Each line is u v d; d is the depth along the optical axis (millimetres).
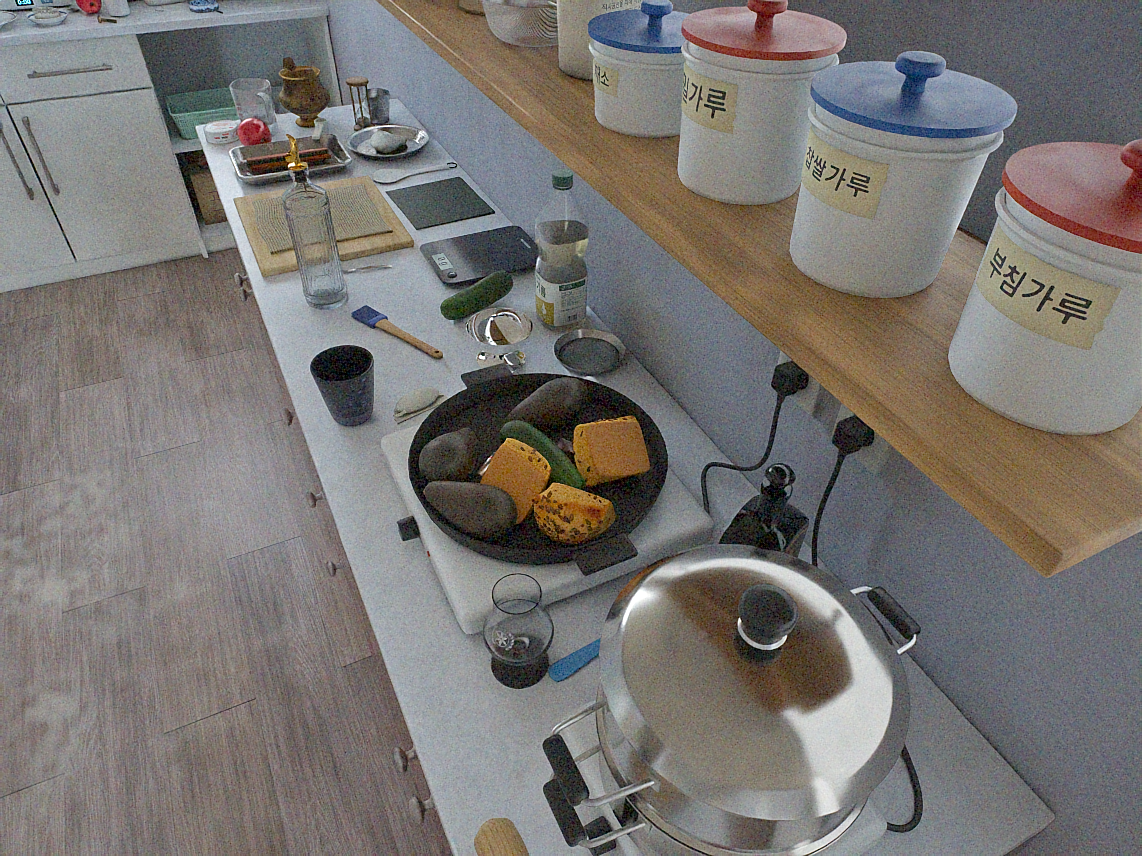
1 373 2519
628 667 588
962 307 577
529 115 851
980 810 767
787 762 531
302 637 1814
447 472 943
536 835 740
